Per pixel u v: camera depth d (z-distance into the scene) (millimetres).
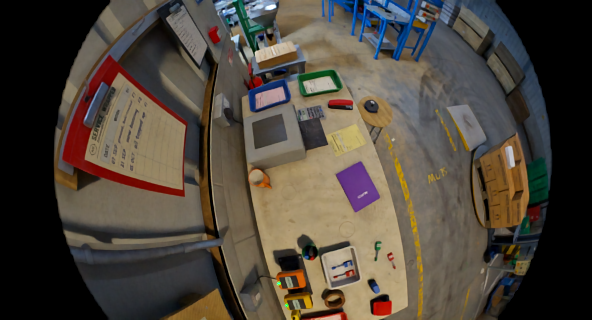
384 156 1644
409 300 1063
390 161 1620
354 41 2314
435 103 1785
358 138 784
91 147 62
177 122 320
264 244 680
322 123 832
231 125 755
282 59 1363
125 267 99
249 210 722
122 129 139
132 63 180
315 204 715
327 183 738
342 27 2518
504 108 1560
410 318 936
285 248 667
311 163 774
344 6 2753
